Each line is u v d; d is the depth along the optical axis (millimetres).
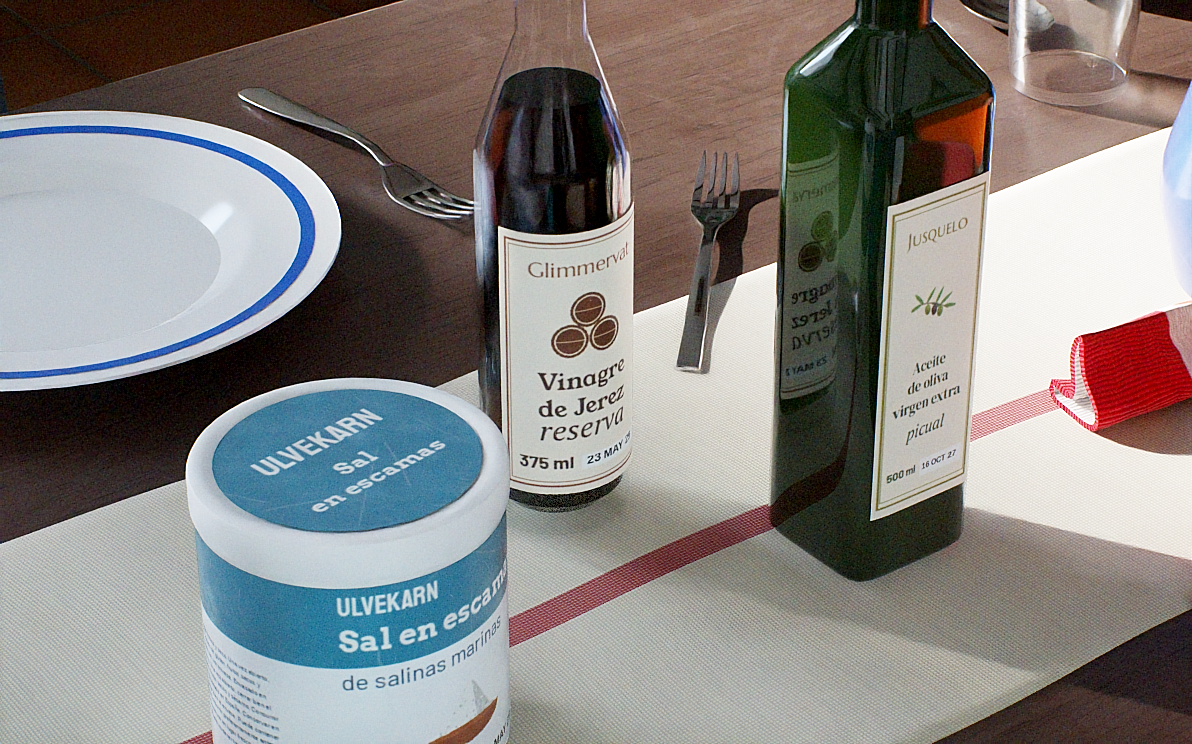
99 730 1009
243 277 1261
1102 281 1291
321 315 1263
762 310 1266
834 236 1024
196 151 1363
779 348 1073
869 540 1074
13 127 1382
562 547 1108
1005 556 1103
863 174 1001
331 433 965
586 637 1057
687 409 1195
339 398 984
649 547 1108
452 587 933
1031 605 1075
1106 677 1038
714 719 1015
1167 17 1544
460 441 961
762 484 1146
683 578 1090
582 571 1094
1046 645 1053
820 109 1008
